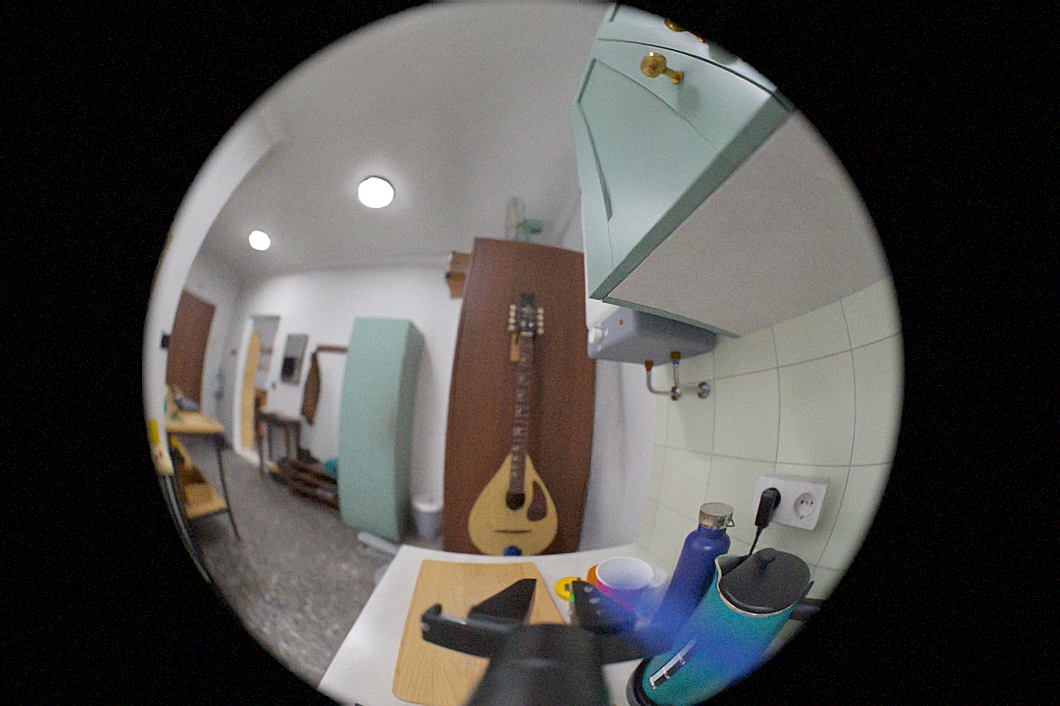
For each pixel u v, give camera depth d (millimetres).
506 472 698
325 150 687
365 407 1565
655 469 512
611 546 615
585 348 961
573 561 440
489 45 271
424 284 2235
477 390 876
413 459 1968
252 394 2015
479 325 915
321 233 1564
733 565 124
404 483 1737
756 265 136
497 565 391
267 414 1482
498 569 377
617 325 386
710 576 154
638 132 139
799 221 60
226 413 1498
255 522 703
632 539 524
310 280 2041
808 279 106
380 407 1585
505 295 949
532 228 1193
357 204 1337
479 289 938
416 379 2037
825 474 95
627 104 137
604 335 436
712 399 369
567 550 818
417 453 1983
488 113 750
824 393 127
